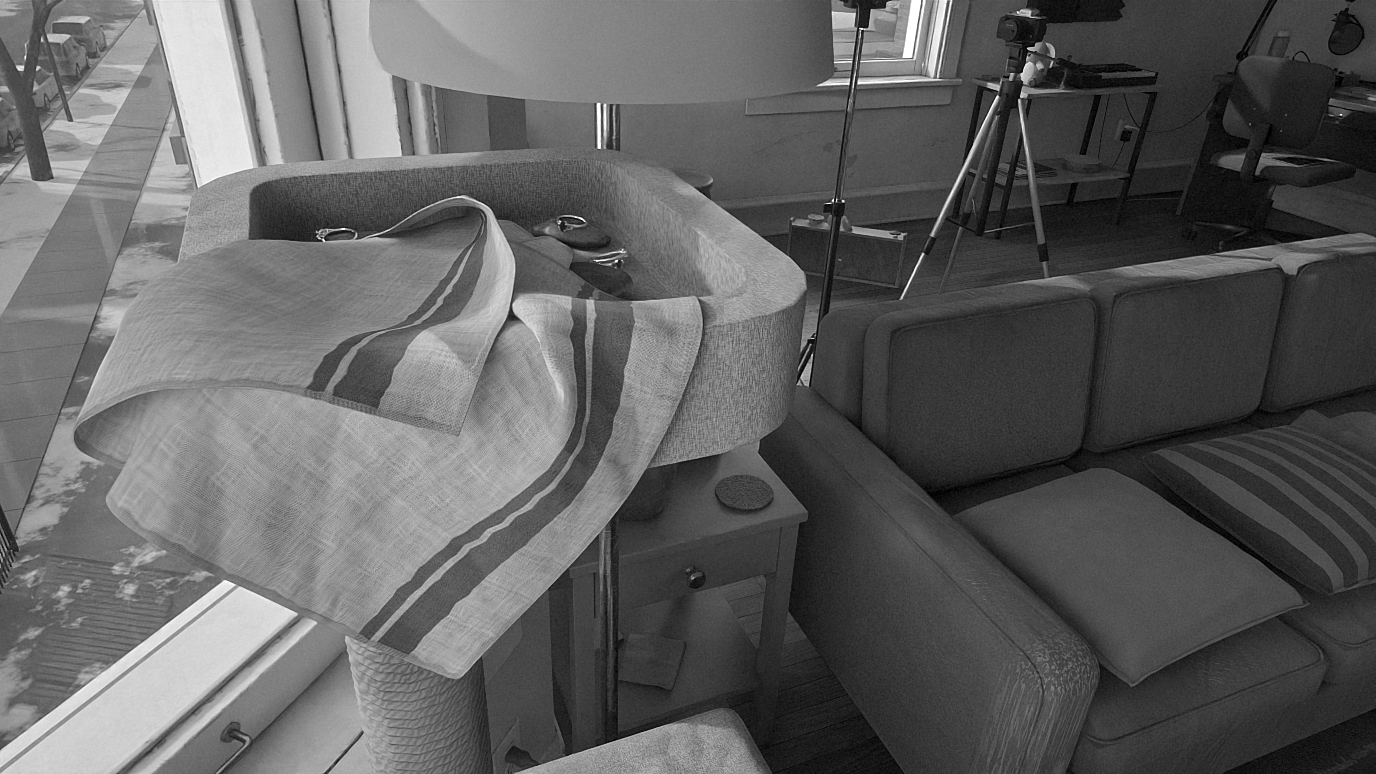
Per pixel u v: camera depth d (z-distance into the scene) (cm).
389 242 48.0
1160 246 449.8
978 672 128.2
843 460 159.6
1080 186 509.1
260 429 31.6
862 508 152.1
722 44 56.9
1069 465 194.8
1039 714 120.5
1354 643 150.4
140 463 31.2
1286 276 201.3
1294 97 390.3
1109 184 517.4
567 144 381.4
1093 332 180.3
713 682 166.8
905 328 162.7
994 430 173.8
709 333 37.3
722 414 39.7
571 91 55.7
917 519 144.2
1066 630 123.8
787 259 44.4
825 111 423.0
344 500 34.0
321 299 39.7
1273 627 151.0
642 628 178.2
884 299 376.0
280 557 33.7
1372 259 207.7
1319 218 494.5
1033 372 174.9
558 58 55.1
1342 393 220.4
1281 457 170.2
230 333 33.8
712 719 57.7
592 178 59.9
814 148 430.1
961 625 130.3
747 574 150.9
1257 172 416.1
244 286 37.9
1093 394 188.1
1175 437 203.0
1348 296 203.9
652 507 142.1
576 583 136.6
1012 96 278.3
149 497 30.7
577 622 140.5
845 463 158.9
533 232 57.1
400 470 33.9
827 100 418.7
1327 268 202.0
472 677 64.7
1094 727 132.3
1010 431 175.4
